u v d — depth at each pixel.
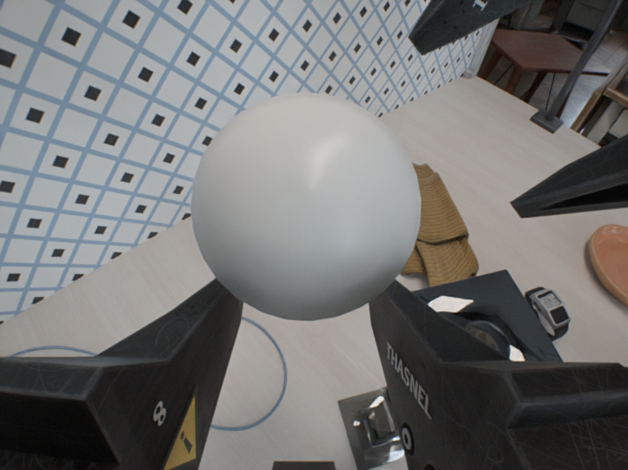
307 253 0.068
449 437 0.068
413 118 0.690
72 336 0.374
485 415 0.056
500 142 0.669
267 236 0.068
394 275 0.082
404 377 0.091
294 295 0.073
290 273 0.070
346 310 0.081
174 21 0.309
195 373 0.084
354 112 0.078
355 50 0.508
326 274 0.071
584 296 0.462
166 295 0.416
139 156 0.376
